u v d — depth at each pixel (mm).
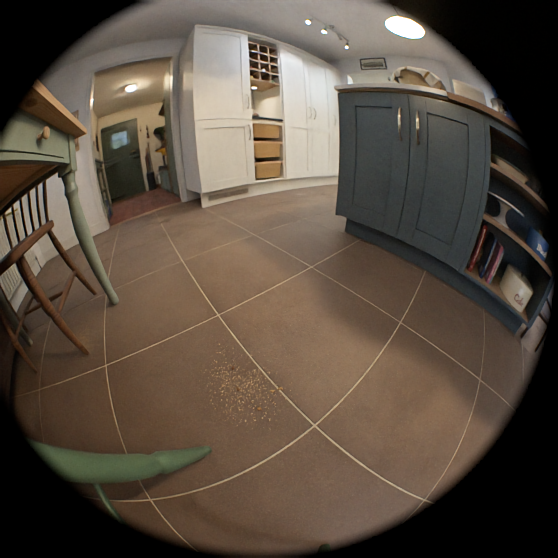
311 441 271
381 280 711
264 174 1962
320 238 1059
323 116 1964
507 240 319
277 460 239
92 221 1456
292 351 486
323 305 626
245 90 1294
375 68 1172
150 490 121
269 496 159
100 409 272
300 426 307
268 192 2125
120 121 2623
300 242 1024
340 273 772
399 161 616
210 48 825
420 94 328
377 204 826
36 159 117
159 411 323
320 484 172
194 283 762
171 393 373
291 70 1361
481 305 446
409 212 683
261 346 507
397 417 264
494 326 323
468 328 392
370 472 164
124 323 564
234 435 294
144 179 3819
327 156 2352
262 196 1986
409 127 482
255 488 178
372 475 155
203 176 1557
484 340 310
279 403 362
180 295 700
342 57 1364
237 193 1898
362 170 812
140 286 752
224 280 771
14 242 514
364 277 738
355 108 644
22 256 205
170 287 743
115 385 355
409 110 429
